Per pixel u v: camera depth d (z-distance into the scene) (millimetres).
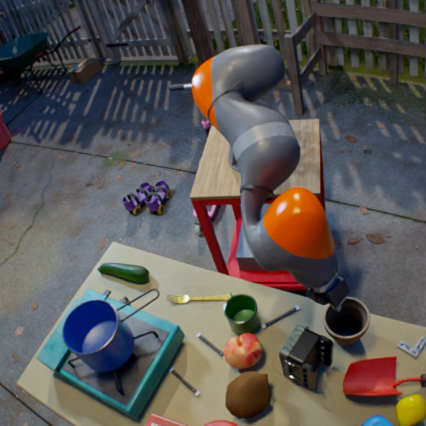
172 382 1036
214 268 2176
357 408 881
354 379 920
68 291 2288
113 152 3114
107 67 4347
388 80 3013
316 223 732
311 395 933
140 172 2865
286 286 1847
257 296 1159
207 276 1243
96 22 4049
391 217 2129
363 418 860
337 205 2273
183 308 1186
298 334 892
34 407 1819
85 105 3814
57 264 2453
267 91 923
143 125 3280
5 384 1938
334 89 3057
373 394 831
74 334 994
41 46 4182
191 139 2990
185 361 1071
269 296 1150
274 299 1140
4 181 3275
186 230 2400
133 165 2937
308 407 914
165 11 3523
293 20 3083
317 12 2787
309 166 1484
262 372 1004
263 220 792
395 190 2247
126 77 4016
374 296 1851
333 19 2904
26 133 3770
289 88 3164
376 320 1021
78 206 2779
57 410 1034
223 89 881
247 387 896
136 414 955
